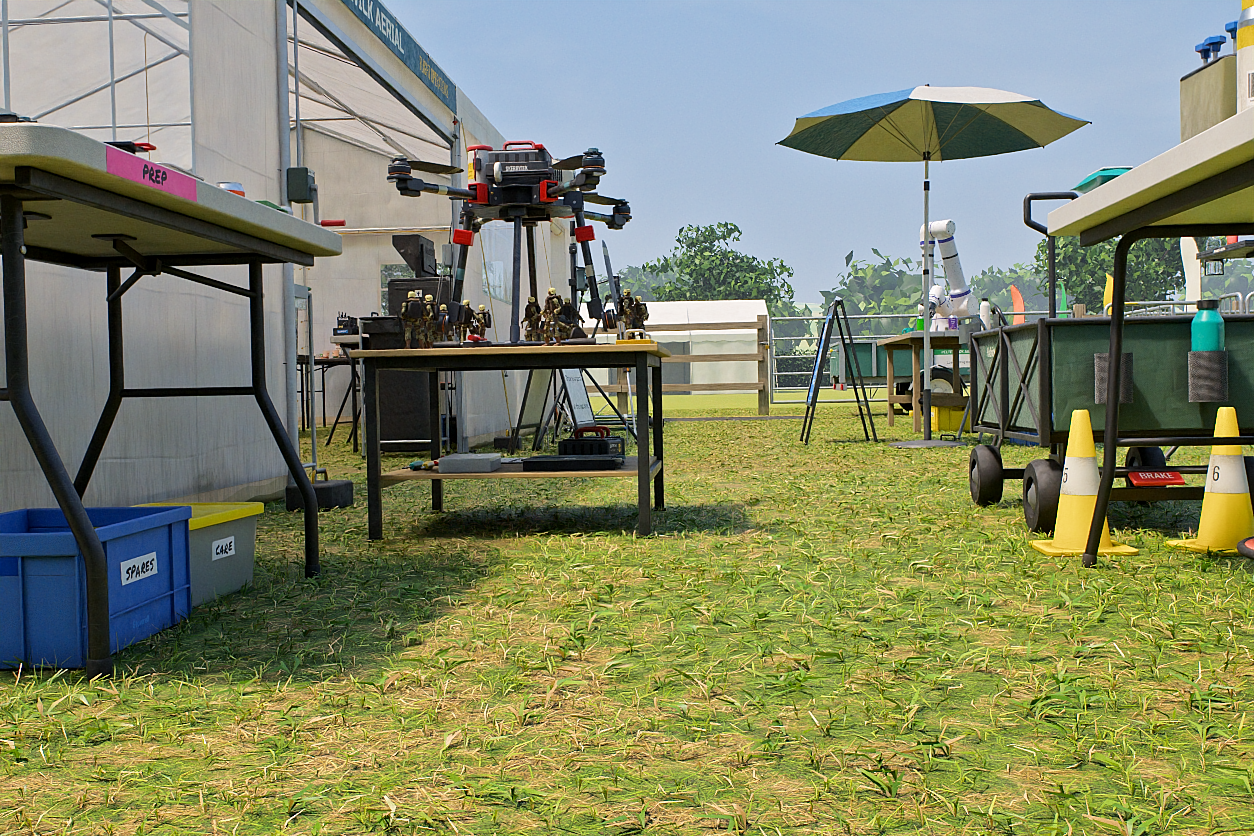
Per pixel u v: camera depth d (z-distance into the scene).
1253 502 3.001
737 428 10.951
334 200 13.704
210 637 2.004
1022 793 1.182
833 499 4.172
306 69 9.267
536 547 3.072
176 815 1.167
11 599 1.794
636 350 3.159
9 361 1.718
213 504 2.570
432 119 6.880
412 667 1.771
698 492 4.545
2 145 1.558
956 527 3.215
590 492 4.636
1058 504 3.035
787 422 11.994
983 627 1.975
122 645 1.917
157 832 1.123
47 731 1.470
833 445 7.463
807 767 1.275
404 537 3.335
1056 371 3.042
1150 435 3.091
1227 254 5.657
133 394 2.641
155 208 1.963
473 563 2.813
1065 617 1.968
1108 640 1.776
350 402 13.722
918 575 2.514
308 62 8.738
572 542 3.049
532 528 3.367
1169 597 2.209
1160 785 1.198
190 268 3.742
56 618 1.792
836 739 1.373
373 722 1.481
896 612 2.118
